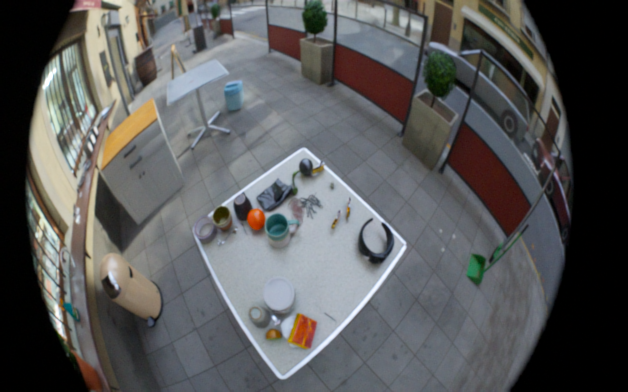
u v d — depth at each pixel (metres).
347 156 2.178
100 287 0.815
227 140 2.393
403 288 1.358
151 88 3.994
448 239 1.547
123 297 0.829
